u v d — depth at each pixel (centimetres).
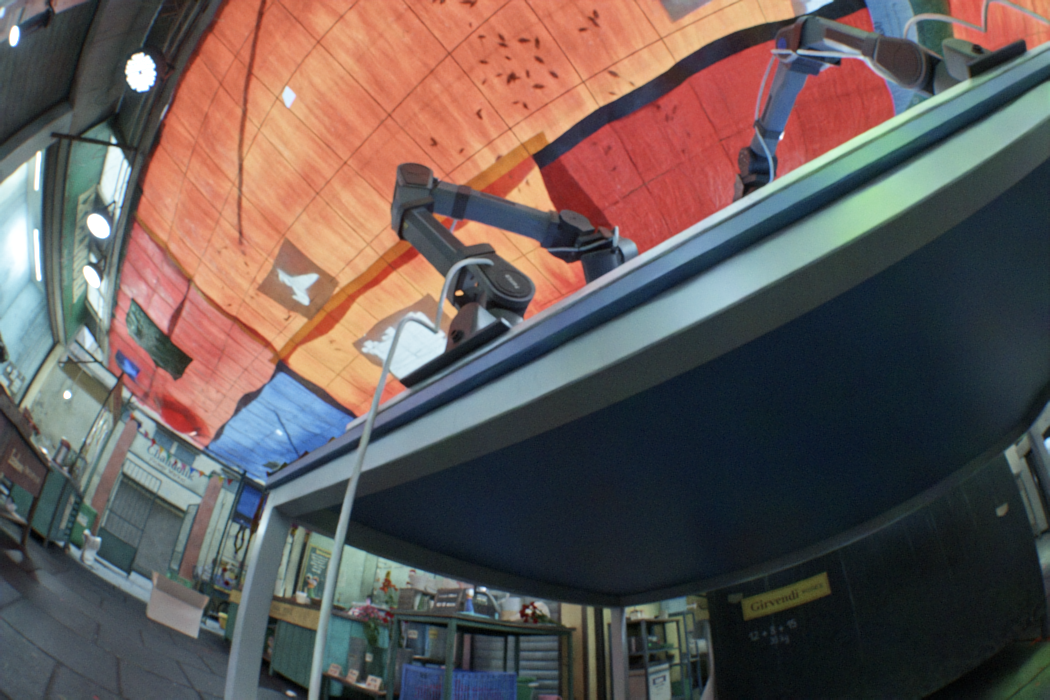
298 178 203.0
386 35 148.6
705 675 305.3
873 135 18.3
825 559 92.5
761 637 89.9
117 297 270.8
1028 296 21.0
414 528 57.6
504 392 28.1
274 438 426.7
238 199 209.2
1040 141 7.6
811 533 73.1
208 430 433.2
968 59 13.3
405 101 174.5
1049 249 15.9
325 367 326.0
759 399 32.2
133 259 239.6
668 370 23.5
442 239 50.0
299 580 488.8
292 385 344.2
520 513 50.5
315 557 532.8
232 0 122.1
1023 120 8.2
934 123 13.6
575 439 36.3
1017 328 24.8
